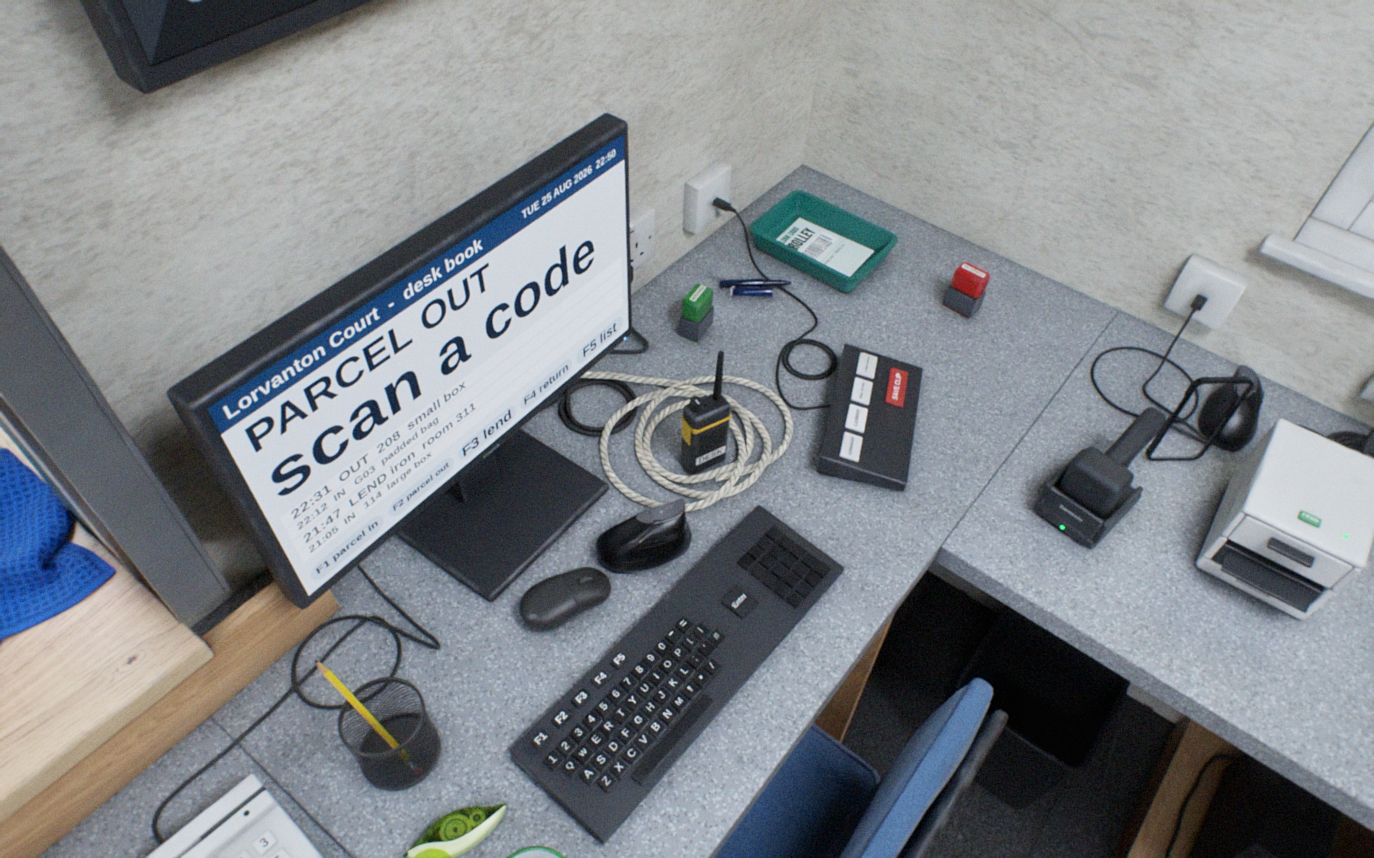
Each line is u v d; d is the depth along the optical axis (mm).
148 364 861
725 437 1224
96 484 776
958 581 2189
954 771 1029
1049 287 1540
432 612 1103
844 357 1356
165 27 649
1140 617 1145
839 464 1234
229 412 756
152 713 936
